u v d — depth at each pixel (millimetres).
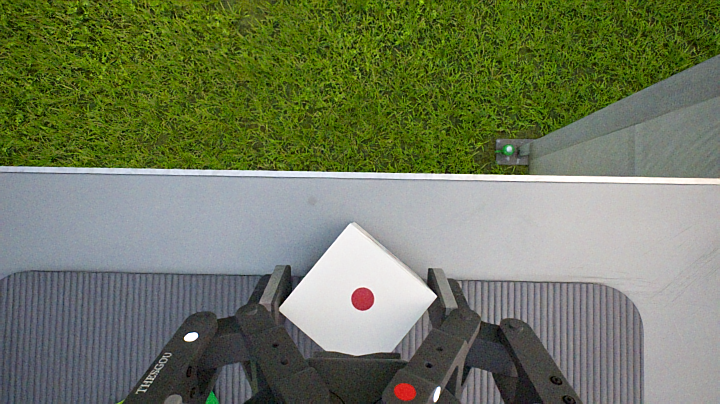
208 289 222
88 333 222
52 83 970
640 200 223
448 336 133
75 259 227
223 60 952
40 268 228
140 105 941
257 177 228
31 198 229
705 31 947
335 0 961
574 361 217
